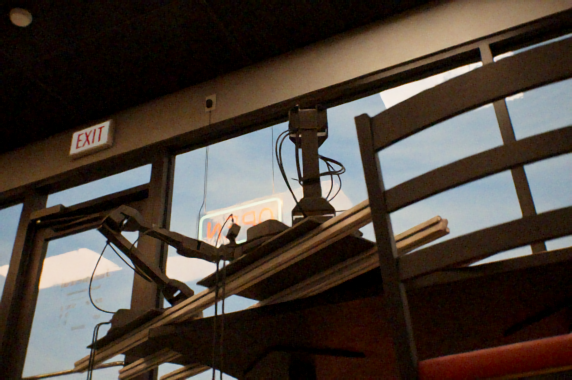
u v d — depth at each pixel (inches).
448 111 33.03
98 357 68.31
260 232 49.01
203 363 66.52
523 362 28.06
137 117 154.54
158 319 60.09
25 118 160.40
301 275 52.78
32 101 154.66
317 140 59.12
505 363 28.46
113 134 154.99
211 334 58.32
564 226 28.19
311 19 133.28
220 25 134.12
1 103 155.08
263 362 64.90
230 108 141.16
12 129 164.28
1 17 131.11
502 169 30.50
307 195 56.77
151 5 129.11
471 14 123.36
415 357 30.95
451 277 48.89
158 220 135.24
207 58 142.87
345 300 51.97
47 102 155.11
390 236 33.40
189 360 73.67
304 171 57.81
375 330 58.27
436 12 127.68
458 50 121.44
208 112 143.80
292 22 133.91
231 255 76.18
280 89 136.98
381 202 34.16
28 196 159.88
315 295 56.75
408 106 34.97
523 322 57.16
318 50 137.60
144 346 68.71
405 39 127.87
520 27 117.58
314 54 137.55
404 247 45.82
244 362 66.51
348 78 129.65
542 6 116.75
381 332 58.81
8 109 157.15
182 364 75.05
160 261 131.62
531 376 27.82
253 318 55.09
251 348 62.30
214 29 135.20
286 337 59.53
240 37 137.40
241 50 140.74
